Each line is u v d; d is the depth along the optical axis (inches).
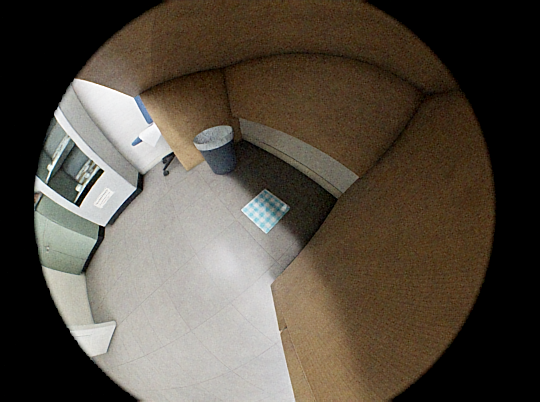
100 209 14.28
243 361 9.07
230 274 18.37
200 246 20.75
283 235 22.25
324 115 12.62
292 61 8.08
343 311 2.65
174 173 32.23
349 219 9.60
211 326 12.79
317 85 9.48
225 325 13.22
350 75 5.61
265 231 22.52
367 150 11.23
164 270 17.29
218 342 11.07
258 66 11.29
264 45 5.03
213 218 23.96
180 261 18.79
